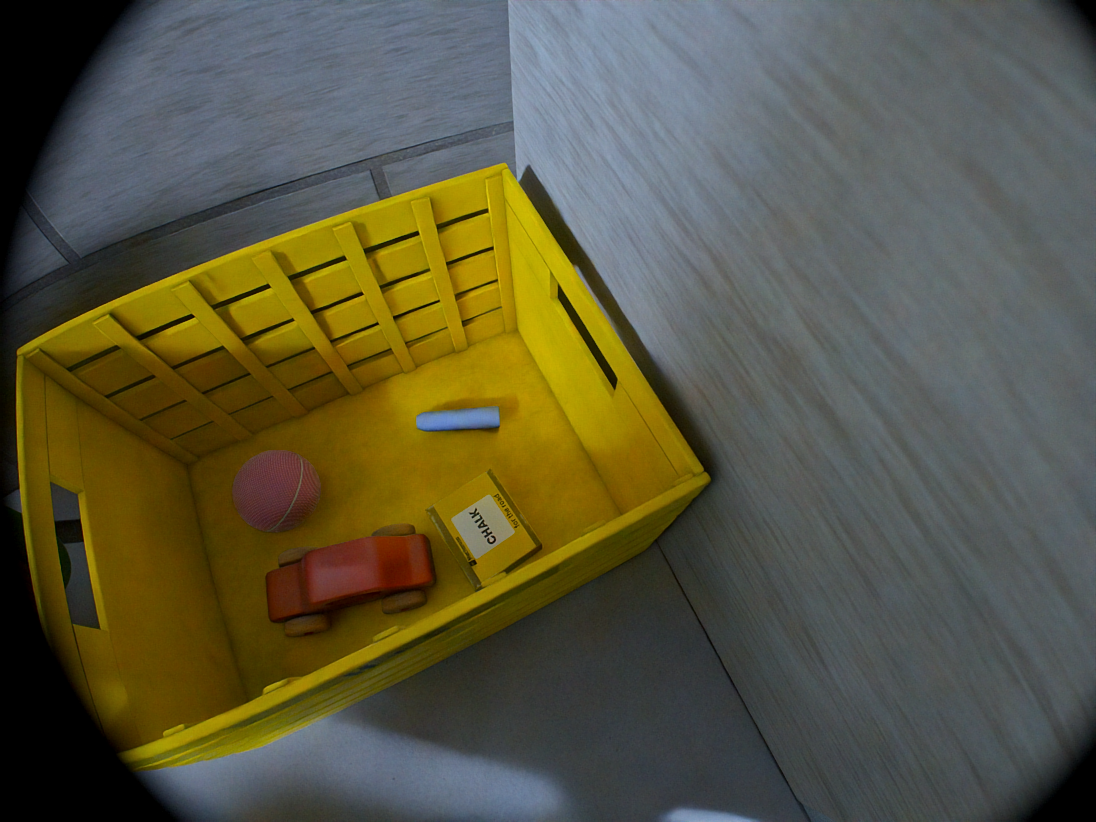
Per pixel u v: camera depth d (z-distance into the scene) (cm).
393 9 26.4
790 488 21.8
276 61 25.7
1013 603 13.1
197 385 36.2
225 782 32.7
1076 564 11.0
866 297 14.4
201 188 29.3
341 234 32.1
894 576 17.6
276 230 34.6
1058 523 11.2
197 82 24.4
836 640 22.8
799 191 15.1
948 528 14.6
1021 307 10.4
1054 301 9.7
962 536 14.2
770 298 18.3
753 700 36.7
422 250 37.2
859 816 26.9
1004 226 10.1
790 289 17.2
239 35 23.6
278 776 33.5
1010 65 8.6
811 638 25.0
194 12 21.4
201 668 31.6
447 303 43.0
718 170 18.2
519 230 36.6
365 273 35.9
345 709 36.3
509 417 47.5
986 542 13.4
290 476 37.6
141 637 27.1
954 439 13.3
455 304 43.6
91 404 31.5
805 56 12.9
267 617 38.0
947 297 12.0
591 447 44.0
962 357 12.3
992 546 13.3
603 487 45.3
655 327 28.0
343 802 33.4
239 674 35.8
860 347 15.3
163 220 29.6
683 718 38.2
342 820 32.8
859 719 23.3
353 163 33.3
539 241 33.5
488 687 38.0
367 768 34.6
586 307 30.6
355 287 36.9
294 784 33.5
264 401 42.4
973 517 13.6
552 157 32.3
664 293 25.6
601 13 20.7
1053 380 10.3
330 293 36.1
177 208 29.5
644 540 36.3
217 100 25.7
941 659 16.6
